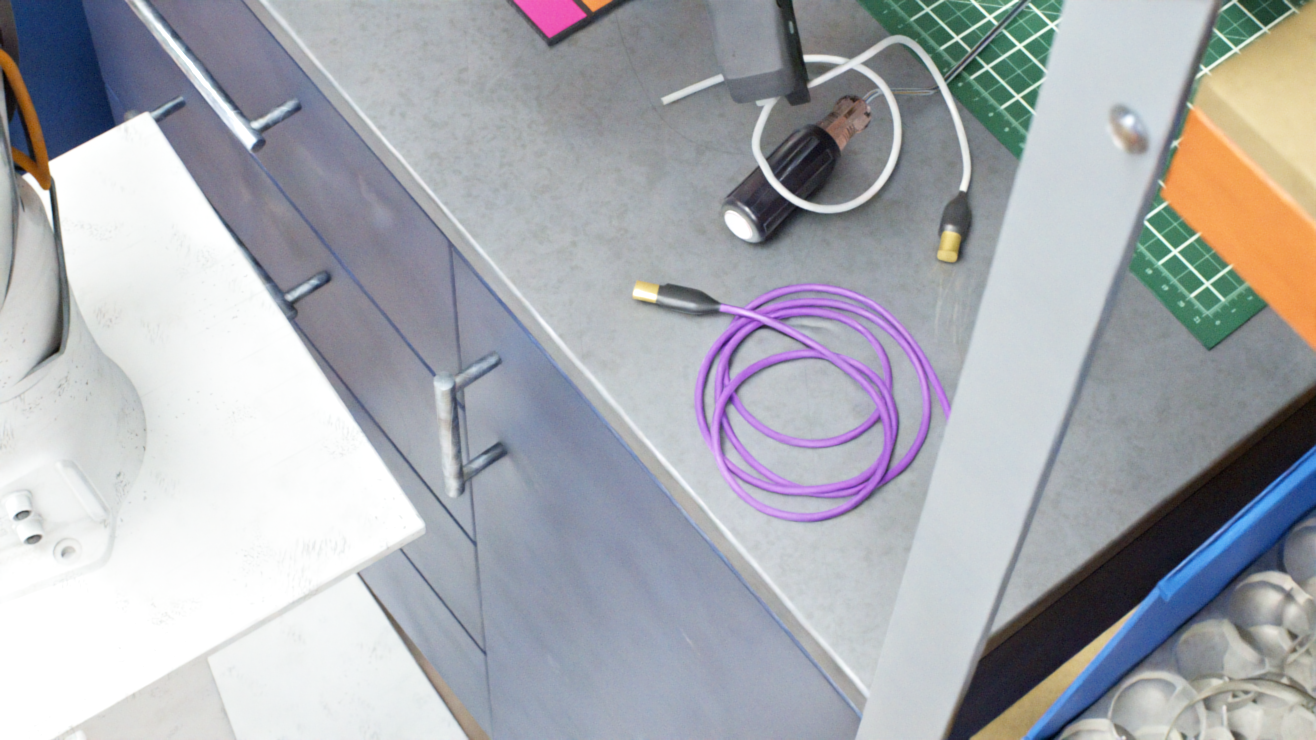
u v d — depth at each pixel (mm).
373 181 1364
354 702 2079
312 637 2108
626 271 1264
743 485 1203
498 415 1408
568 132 1307
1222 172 578
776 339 1246
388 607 2026
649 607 1369
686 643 1348
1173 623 950
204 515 1338
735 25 1117
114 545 1327
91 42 1903
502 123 1309
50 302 1189
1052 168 638
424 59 1329
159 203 1441
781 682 1244
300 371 1385
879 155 1305
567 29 1337
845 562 1183
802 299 1253
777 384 1232
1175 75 566
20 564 1309
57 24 1858
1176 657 952
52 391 1235
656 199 1287
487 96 1318
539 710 1754
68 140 1977
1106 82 593
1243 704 947
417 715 2075
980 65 1333
